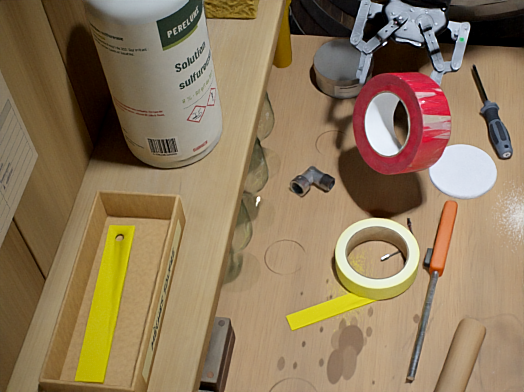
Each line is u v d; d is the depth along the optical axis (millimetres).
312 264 1146
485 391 1023
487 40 1460
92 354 655
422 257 1139
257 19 873
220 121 771
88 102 768
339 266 1103
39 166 679
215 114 752
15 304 658
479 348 1033
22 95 639
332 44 1328
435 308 1093
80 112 752
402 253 1146
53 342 633
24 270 668
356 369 1052
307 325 1092
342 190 1215
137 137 740
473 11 1439
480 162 1216
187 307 681
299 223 1187
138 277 698
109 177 766
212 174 759
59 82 702
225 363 1038
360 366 1054
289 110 1313
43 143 682
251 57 842
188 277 698
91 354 655
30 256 677
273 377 1055
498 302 1091
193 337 665
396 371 1047
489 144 1243
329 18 1563
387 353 1062
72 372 652
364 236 1147
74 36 724
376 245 1156
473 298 1097
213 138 764
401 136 1265
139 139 741
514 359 1044
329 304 1105
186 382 643
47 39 673
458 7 1447
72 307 668
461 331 1039
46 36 670
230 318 1108
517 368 1037
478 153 1225
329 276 1133
